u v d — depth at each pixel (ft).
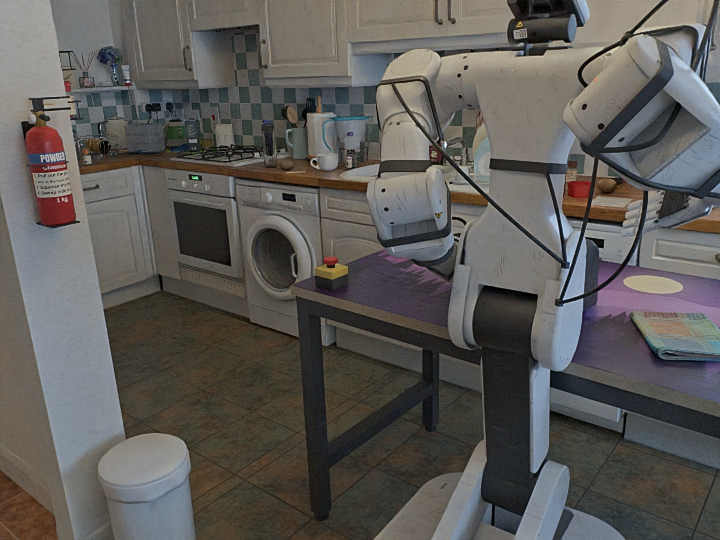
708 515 6.442
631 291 5.352
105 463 5.433
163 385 9.540
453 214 8.253
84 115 13.493
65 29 12.901
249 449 7.844
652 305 5.033
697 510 6.517
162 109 14.224
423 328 4.891
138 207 12.734
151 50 12.870
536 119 3.505
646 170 2.469
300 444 7.912
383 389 9.190
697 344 4.227
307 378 6.054
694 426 3.750
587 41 7.487
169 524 5.490
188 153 13.027
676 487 6.877
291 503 6.838
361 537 6.307
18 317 5.267
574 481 7.033
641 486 6.913
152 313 12.446
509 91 3.570
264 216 10.544
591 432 7.948
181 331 11.524
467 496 4.325
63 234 5.268
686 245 6.548
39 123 4.767
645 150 2.502
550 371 4.291
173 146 14.160
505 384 3.995
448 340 4.801
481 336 3.884
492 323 3.802
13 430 7.061
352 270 6.171
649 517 6.442
